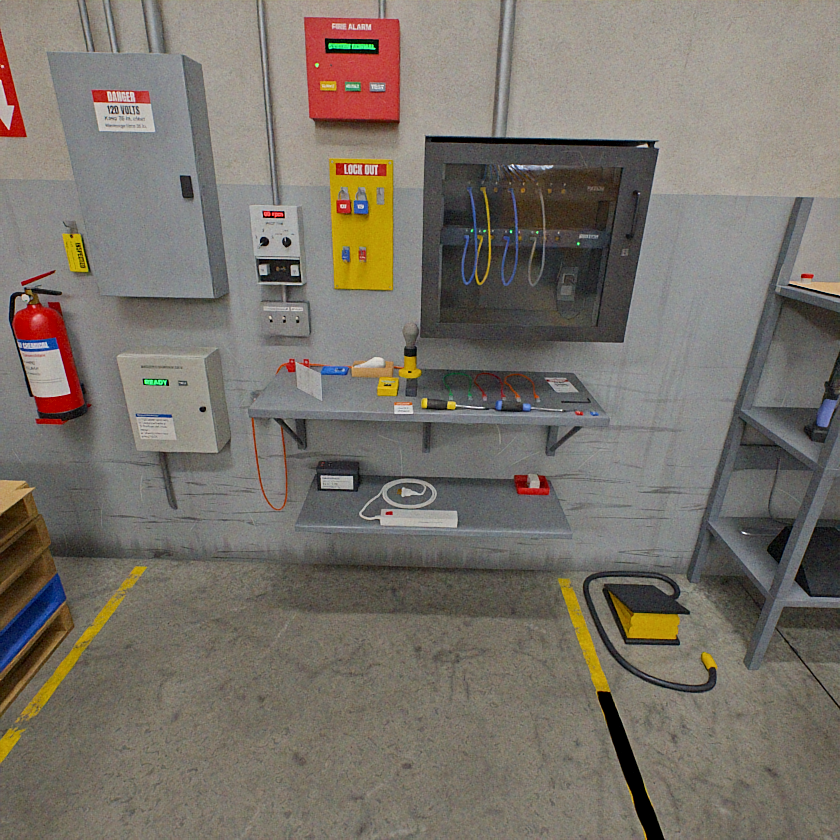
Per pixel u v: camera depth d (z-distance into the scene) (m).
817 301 1.538
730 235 1.714
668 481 2.088
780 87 1.546
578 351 1.880
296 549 2.255
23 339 1.723
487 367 1.910
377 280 1.784
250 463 2.088
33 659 1.777
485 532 1.770
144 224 1.598
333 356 1.903
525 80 1.550
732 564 2.246
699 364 1.891
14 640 1.697
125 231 1.607
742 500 2.117
